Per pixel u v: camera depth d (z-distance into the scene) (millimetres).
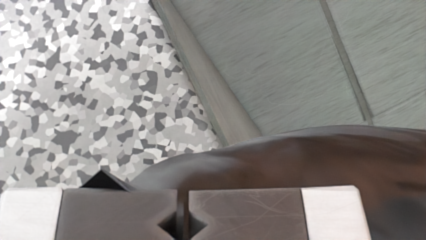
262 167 124
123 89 374
